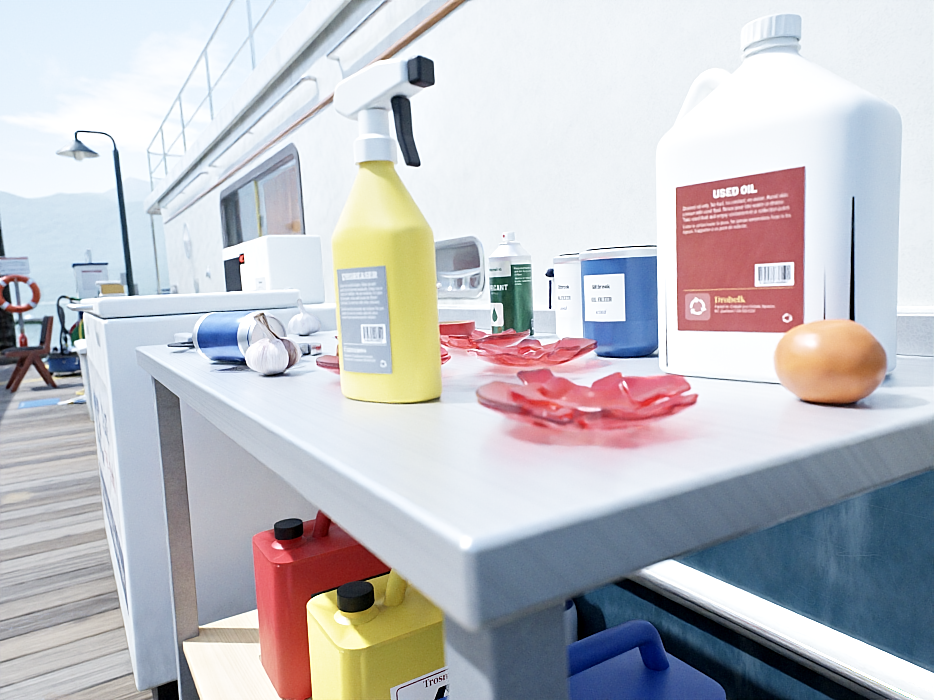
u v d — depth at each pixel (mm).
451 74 2052
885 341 509
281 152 3578
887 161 492
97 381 1885
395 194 503
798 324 493
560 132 1644
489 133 1906
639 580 1513
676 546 286
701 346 553
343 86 518
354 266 513
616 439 364
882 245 495
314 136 3142
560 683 283
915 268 1000
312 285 1932
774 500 320
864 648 1113
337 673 800
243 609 1559
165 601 1471
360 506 315
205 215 5545
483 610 235
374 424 436
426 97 2198
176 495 1252
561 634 282
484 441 374
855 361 408
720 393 486
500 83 1839
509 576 241
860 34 1038
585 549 259
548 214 1713
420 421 438
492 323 1017
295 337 1297
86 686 1717
